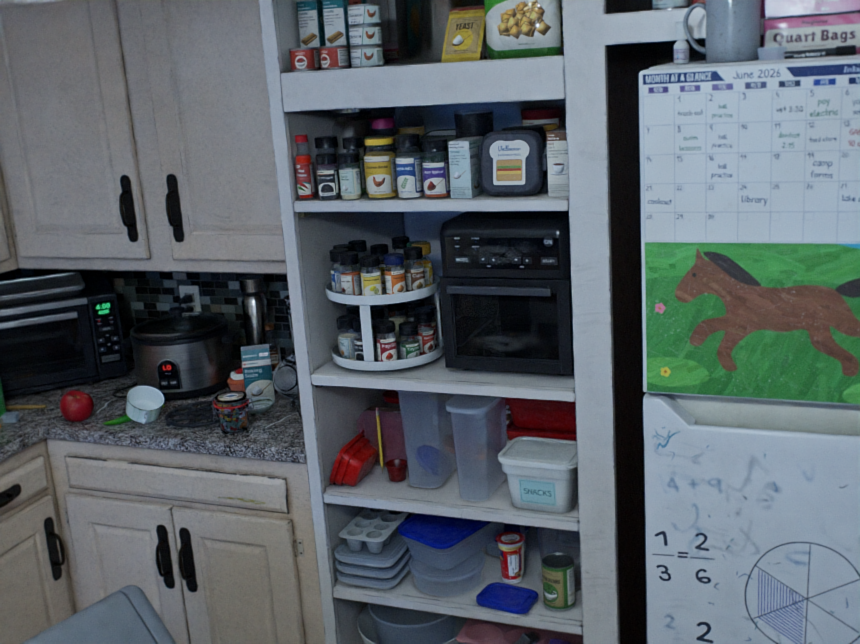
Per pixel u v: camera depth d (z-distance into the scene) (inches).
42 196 116.17
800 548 71.06
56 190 115.22
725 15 67.21
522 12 80.53
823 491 69.43
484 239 87.78
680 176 67.38
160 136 108.22
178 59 105.01
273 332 117.90
